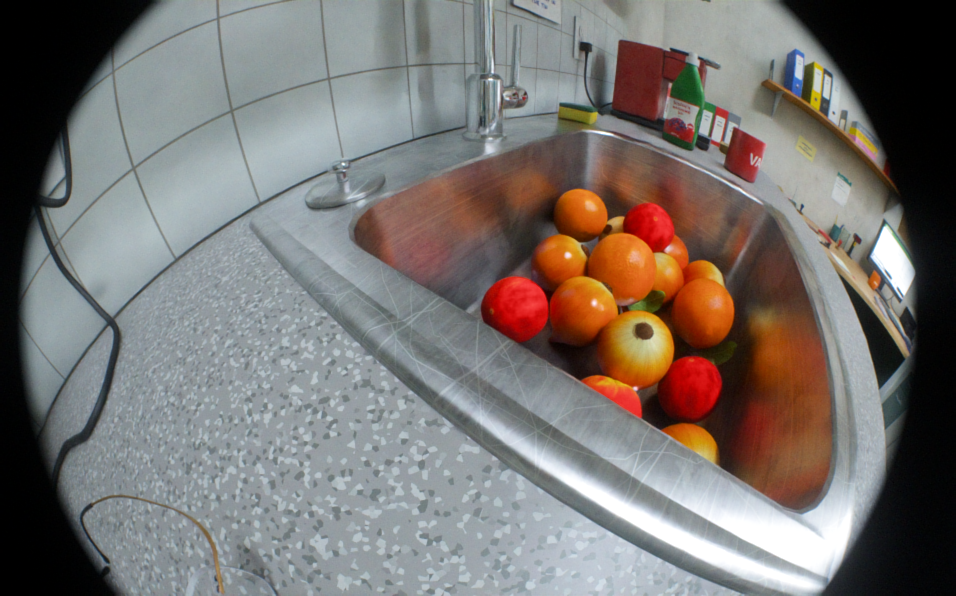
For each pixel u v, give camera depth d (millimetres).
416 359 101
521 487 75
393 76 247
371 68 223
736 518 53
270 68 150
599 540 61
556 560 59
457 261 300
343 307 119
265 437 82
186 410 85
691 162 333
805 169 722
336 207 190
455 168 238
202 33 75
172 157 127
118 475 52
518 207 343
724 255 356
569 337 284
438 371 98
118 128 65
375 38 200
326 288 128
